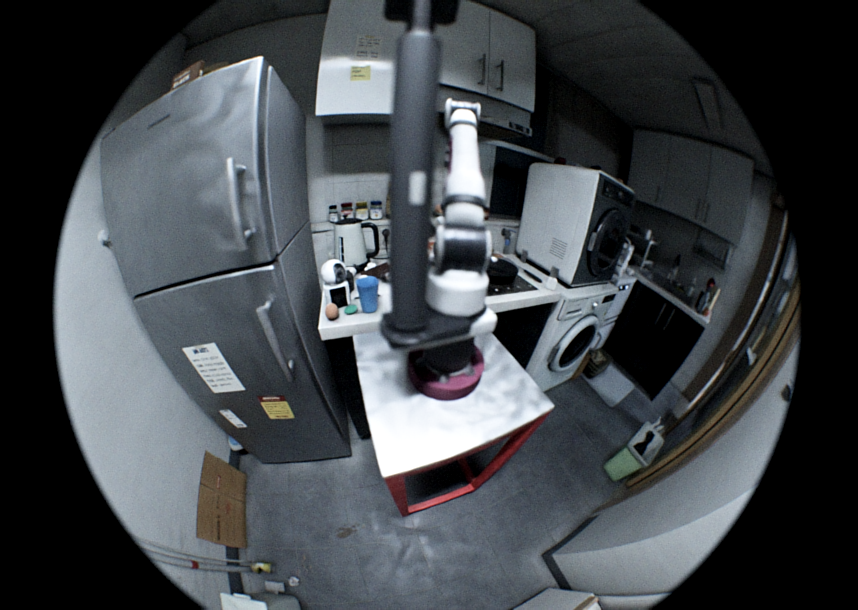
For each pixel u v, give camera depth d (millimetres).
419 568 545
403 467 314
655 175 1090
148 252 251
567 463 970
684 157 740
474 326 370
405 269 266
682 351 991
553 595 288
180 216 267
